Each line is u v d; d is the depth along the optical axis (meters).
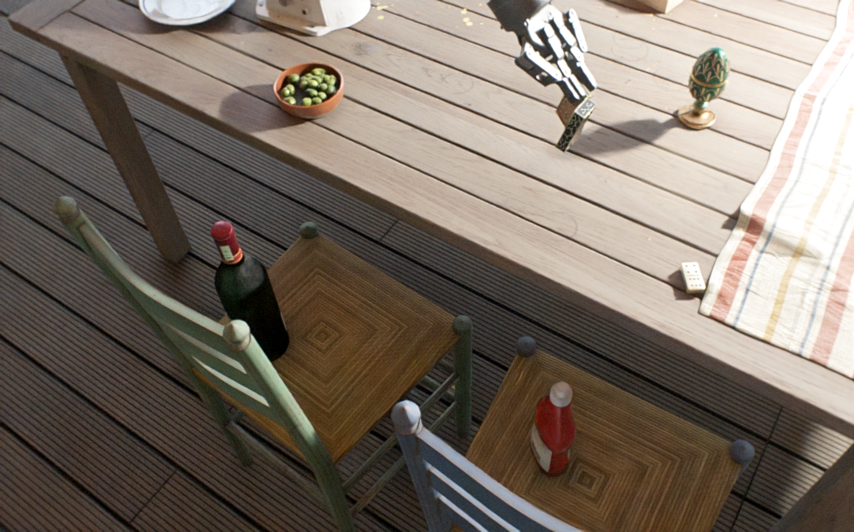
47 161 2.326
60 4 1.500
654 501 1.149
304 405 1.273
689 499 1.151
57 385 1.837
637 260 1.054
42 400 1.811
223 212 2.165
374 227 2.109
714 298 1.003
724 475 1.176
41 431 1.761
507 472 1.186
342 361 1.323
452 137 1.221
